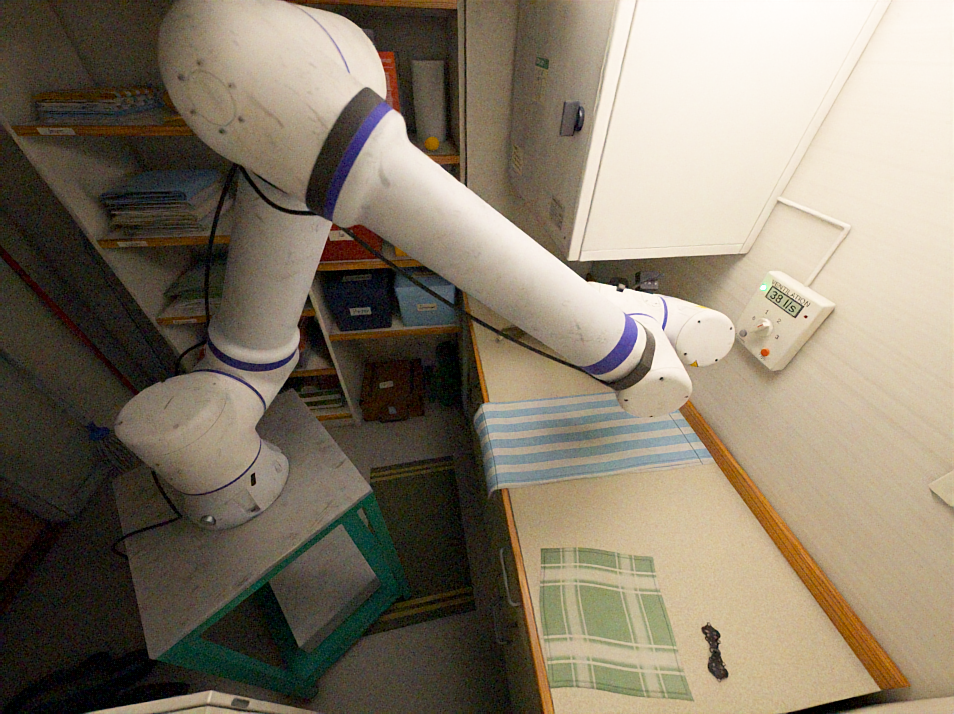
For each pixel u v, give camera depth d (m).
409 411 1.953
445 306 1.514
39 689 1.112
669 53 0.473
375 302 1.453
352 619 1.163
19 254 1.416
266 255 0.518
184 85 0.267
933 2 0.434
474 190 1.160
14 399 1.361
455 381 1.953
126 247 1.236
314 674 1.070
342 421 1.920
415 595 1.343
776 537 0.684
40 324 1.471
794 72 0.509
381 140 0.305
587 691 0.525
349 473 0.803
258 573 0.647
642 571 0.648
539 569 0.648
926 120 0.448
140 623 1.265
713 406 0.839
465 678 1.172
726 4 0.448
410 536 1.505
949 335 0.442
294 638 1.123
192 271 1.390
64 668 1.170
